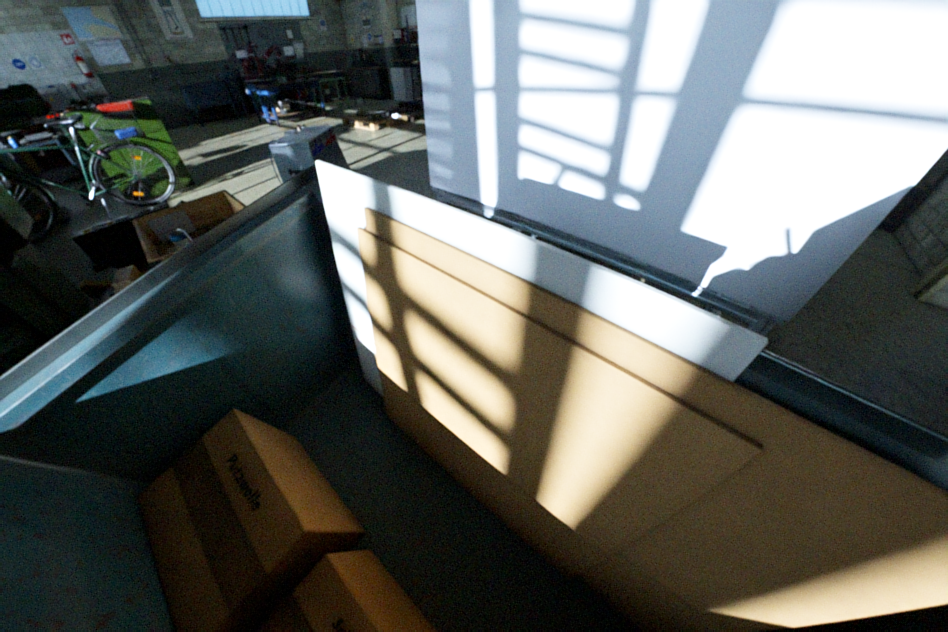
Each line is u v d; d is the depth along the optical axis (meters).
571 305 0.186
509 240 0.201
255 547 0.290
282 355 0.459
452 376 0.309
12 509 0.220
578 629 0.318
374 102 8.302
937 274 1.756
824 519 0.134
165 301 0.300
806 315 1.744
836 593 0.143
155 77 6.219
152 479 0.372
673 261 0.835
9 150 2.129
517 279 0.206
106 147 2.572
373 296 0.350
